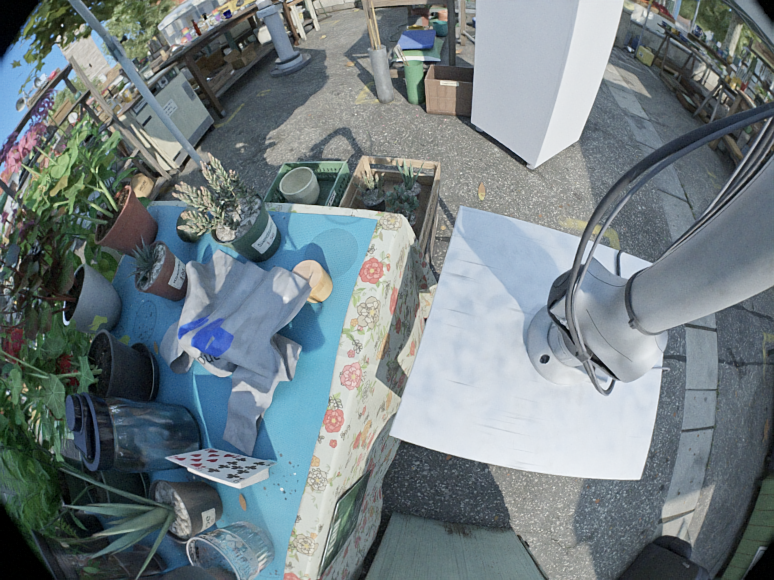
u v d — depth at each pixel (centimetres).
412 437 28.3
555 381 27.6
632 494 65.0
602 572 49.9
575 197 122.7
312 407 30.2
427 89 141.9
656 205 115.2
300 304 28.6
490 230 37.2
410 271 50.4
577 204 121.0
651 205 115.6
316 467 27.4
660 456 68.2
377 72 146.6
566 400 27.3
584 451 24.4
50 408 12.1
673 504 54.3
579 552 59.4
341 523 30.8
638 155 131.3
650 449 71.3
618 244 109.8
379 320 35.9
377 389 39.3
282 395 31.1
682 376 79.5
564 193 124.3
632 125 144.3
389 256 37.2
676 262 9.9
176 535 17.2
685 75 159.5
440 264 117.1
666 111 153.2
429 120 156.4
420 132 152.2
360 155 149.8
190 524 17.5
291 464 27.6
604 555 54.7
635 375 17.1
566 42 62.4
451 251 36.7
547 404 27.6
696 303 8.6
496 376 29.8
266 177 154.6
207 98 181.2
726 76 69.2
